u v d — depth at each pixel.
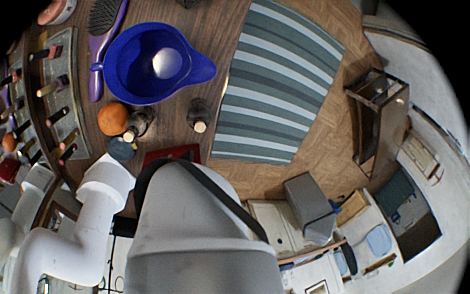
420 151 0.687
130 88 0.139
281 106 0.921
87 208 0.219
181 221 0.052
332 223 1.144
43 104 0.111
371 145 1.087
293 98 0.866
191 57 0.103
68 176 0.281
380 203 2.568
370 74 0.520
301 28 0.407
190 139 0.296
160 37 0.111
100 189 0.255
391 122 0.530
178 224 0.051
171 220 0.052
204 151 0.327
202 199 0.064
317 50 0.523
